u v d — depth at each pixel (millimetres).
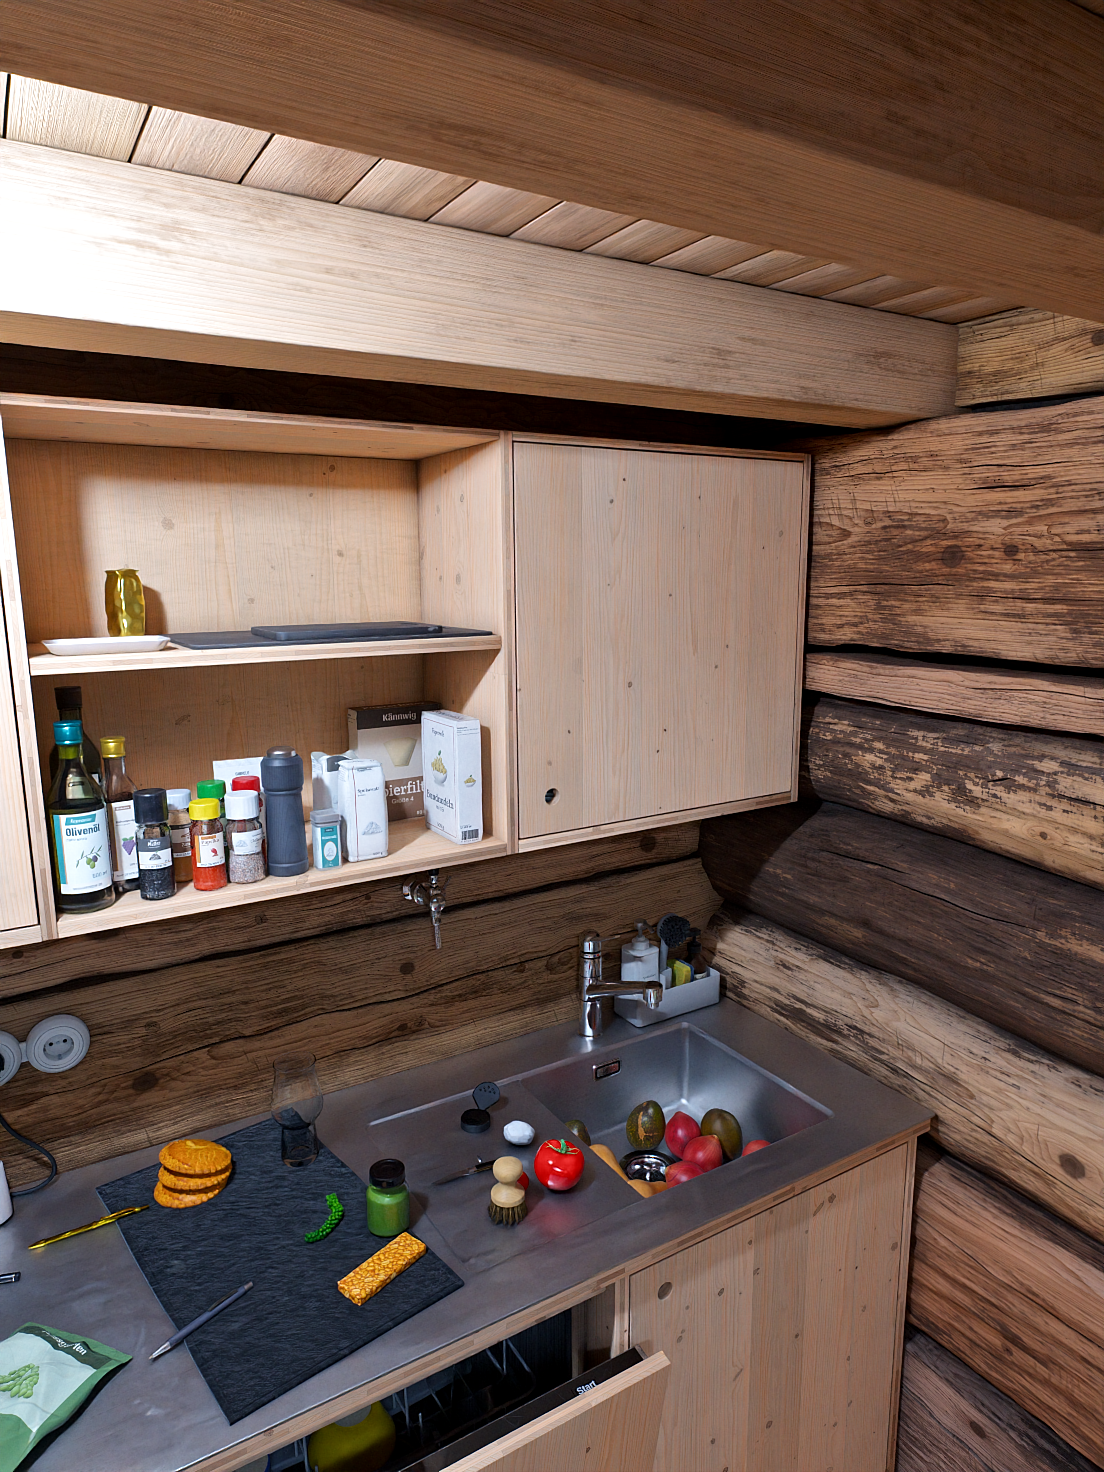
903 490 1499
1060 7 611
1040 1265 1440
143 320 868
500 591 1367
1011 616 1366
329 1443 1323
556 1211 1365
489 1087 1627
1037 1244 1458
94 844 1140
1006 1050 1511
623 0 449
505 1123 1585
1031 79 606
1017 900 1449
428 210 968
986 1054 1528
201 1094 1554
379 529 1552
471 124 493
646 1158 1776
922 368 1416
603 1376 1177
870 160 545
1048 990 1392
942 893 1544
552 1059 1778
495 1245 1295
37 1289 1218
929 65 558
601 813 1515
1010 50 592
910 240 672
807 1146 1503
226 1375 1080
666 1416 1366
